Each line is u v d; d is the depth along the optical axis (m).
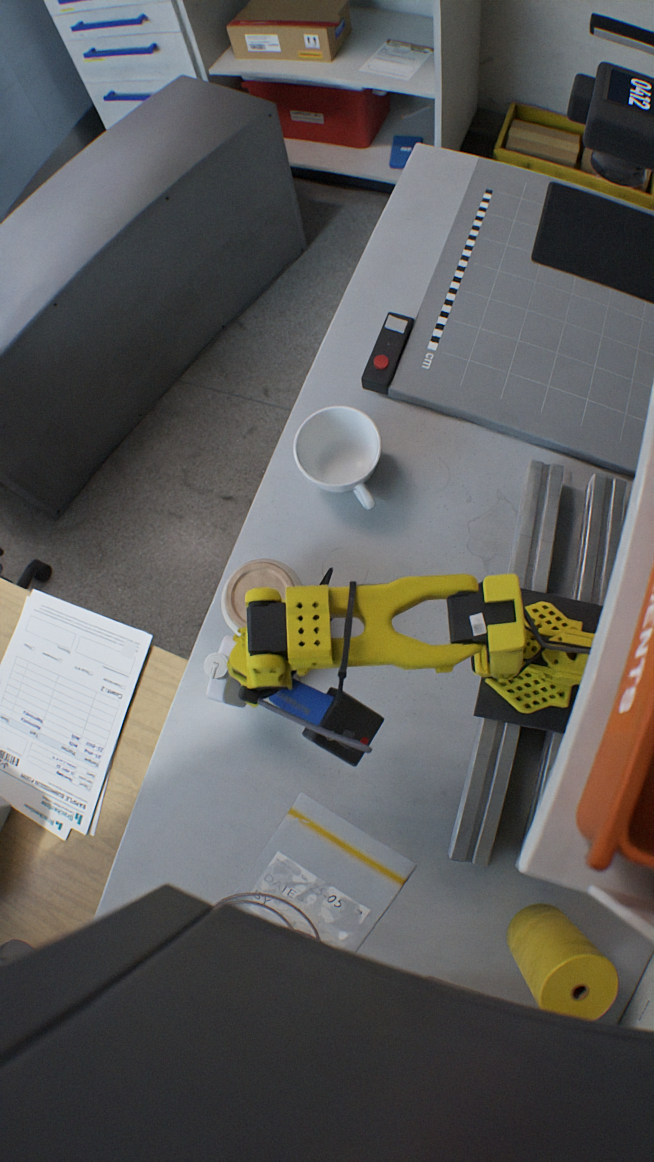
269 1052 0.112
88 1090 0.077
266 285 1.906
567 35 1.448
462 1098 0.111
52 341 1.380
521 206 0.835
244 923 0.191
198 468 1.808
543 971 0.475
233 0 1.478
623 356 0.765
